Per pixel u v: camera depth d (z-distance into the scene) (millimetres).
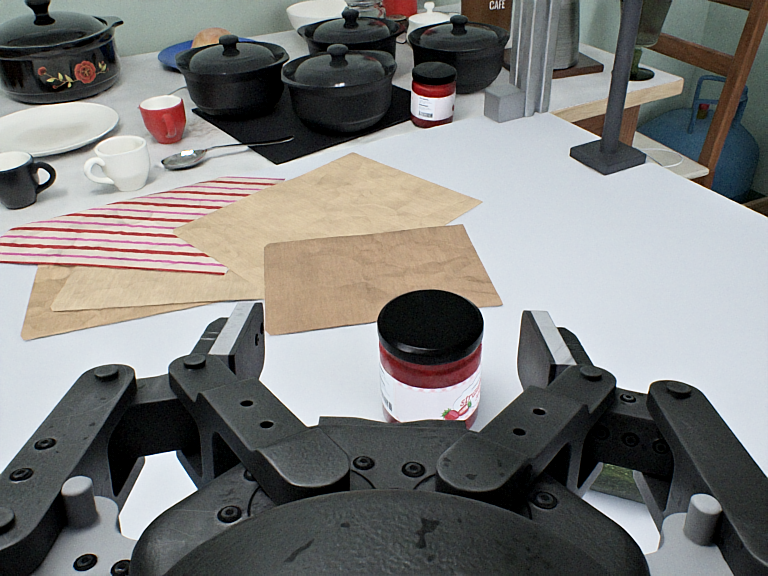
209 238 633
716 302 533
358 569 66
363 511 74
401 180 728
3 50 1054
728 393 451
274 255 602
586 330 510
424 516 73
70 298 563
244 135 977
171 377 152
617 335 504
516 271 579
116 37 1347
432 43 1057
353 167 759
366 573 65
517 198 687
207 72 973
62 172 904
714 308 527
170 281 580
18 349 515
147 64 1298
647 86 1101
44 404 465
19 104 1132
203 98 991
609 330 509
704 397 149
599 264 583
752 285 550
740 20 1976
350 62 937
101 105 1058
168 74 1243
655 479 152
